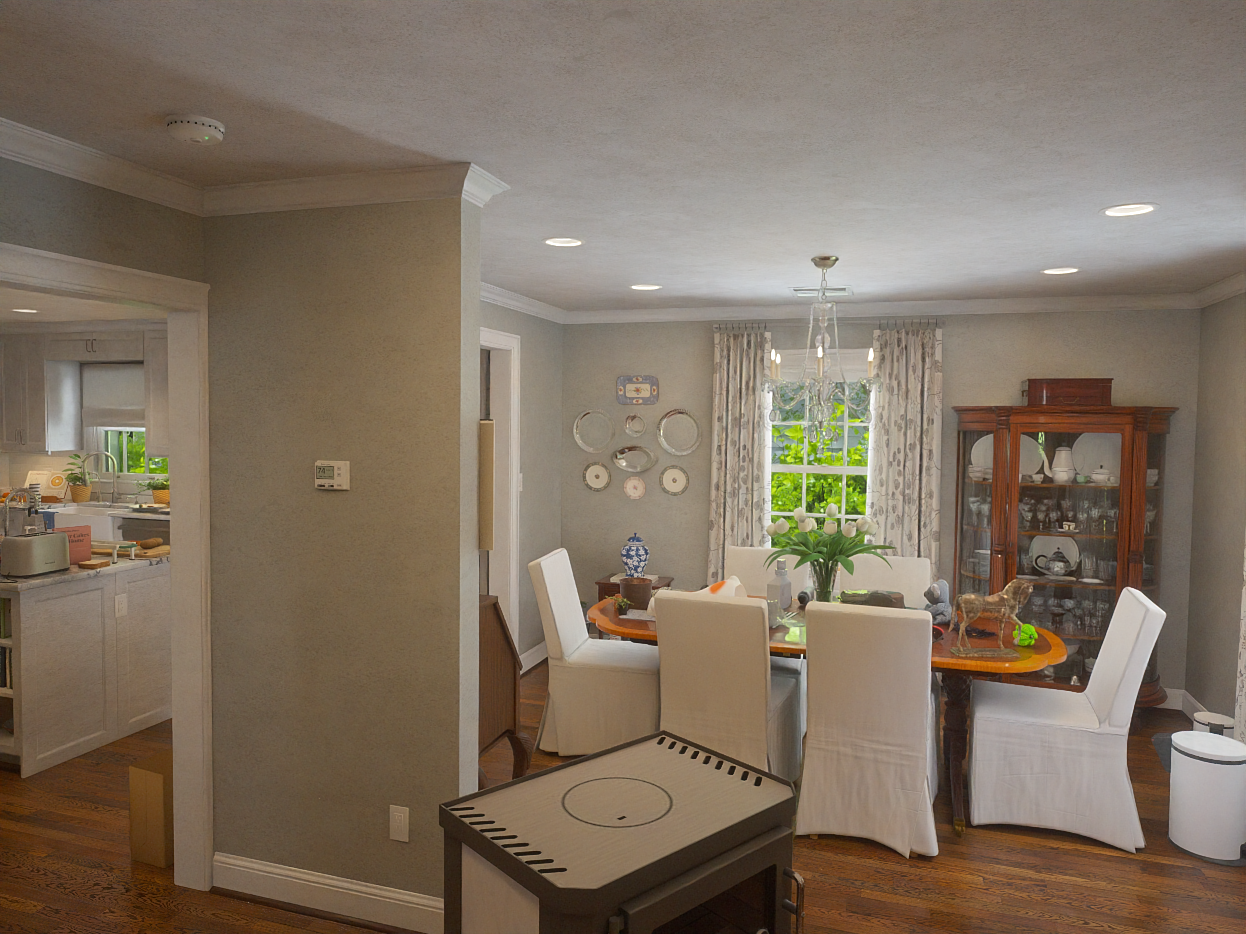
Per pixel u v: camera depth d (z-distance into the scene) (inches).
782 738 146.04
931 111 81.29
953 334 208.59
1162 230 129.73
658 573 234.28
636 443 234.75
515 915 55.74
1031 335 203.26
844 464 221.39
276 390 112.41
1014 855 130.54
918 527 210.26
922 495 206.53
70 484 299.18
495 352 208.83
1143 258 151.67
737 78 74.00
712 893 57.21
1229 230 129.20
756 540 219.91
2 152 88.70
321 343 109.96
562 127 86.99
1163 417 184.51
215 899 116.13
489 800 63.95
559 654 165.82
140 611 177.18
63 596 160.42
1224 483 176.17
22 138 89.27
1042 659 132.38
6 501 178.39
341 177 105.10
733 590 144.00
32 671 154.75
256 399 113.46
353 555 109.73
